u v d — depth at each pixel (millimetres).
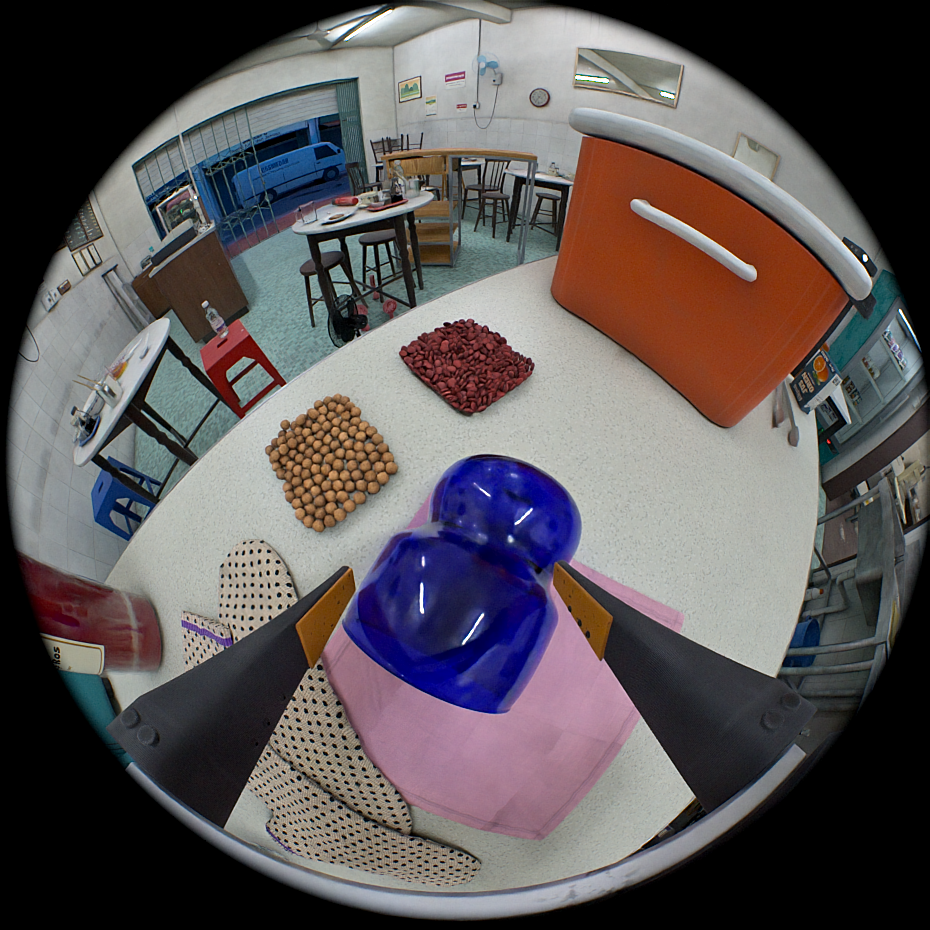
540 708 126
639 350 249
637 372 250
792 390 274
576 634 148
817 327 85
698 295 162
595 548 174
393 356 248
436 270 1957
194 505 176
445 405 223
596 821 71
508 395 229
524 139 1869
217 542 164
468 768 105
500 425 216
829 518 639
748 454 212
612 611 62
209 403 1357
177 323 1962
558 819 77
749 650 125
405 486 192
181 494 179
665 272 173
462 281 1870
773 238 75
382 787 89
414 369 226
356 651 141
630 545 175
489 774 103
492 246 2224
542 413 222
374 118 2156
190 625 124
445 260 1927
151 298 1814
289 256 2359
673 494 192
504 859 55
